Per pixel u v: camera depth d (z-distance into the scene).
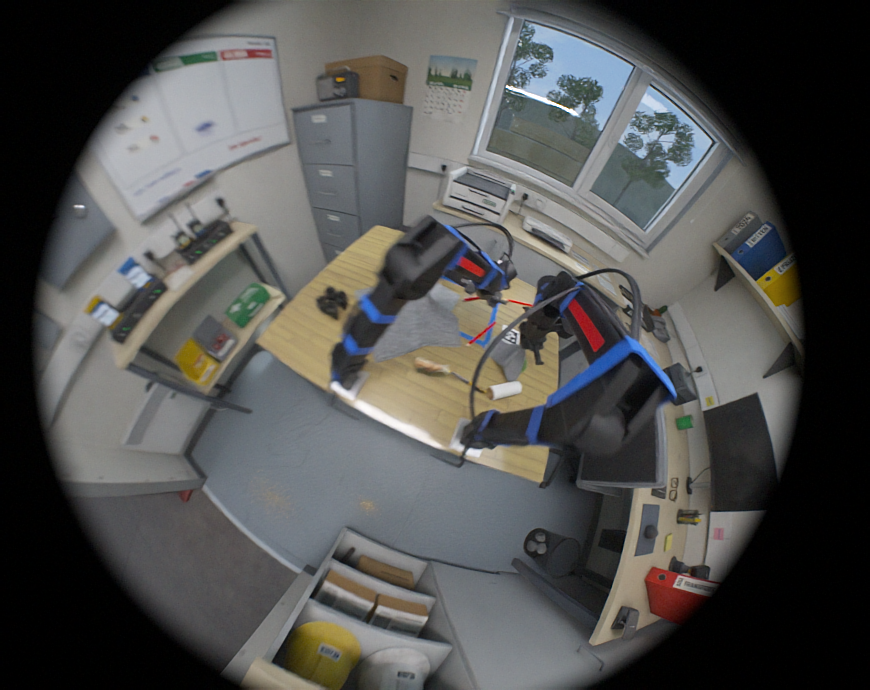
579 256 0.977
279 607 0.279
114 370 0.276
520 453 0.475
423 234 0.290
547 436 0.177
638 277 0.932
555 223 1.046
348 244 1.262
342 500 0.859
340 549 0.651
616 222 0.803
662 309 0.876
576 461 1.080
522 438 0.212
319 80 0.427
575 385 0.152
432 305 0.673
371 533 0.785
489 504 0.927
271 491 0.796
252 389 1.072
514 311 0.742
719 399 0.355
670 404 0.583
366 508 0.856
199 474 0.669
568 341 1.346
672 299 0.828
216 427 0.887
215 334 0.795
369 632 0.204
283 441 0.961
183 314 0.594
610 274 0.980
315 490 0.860
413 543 0.780
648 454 0.358
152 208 0.256
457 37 0.327
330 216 1.095
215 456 0.795
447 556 0.749
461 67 0.479
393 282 0.306
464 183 0.818
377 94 0.554
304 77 0.418
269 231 0.908
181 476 0.535
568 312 0.239
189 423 0.683
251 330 0.849
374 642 0.184
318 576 0.337
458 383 0.563
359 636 0.191
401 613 0.331
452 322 0.656
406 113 0.761
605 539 0.474
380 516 0.844
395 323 0.634
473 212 0.926
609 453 0.133
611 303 0.951
